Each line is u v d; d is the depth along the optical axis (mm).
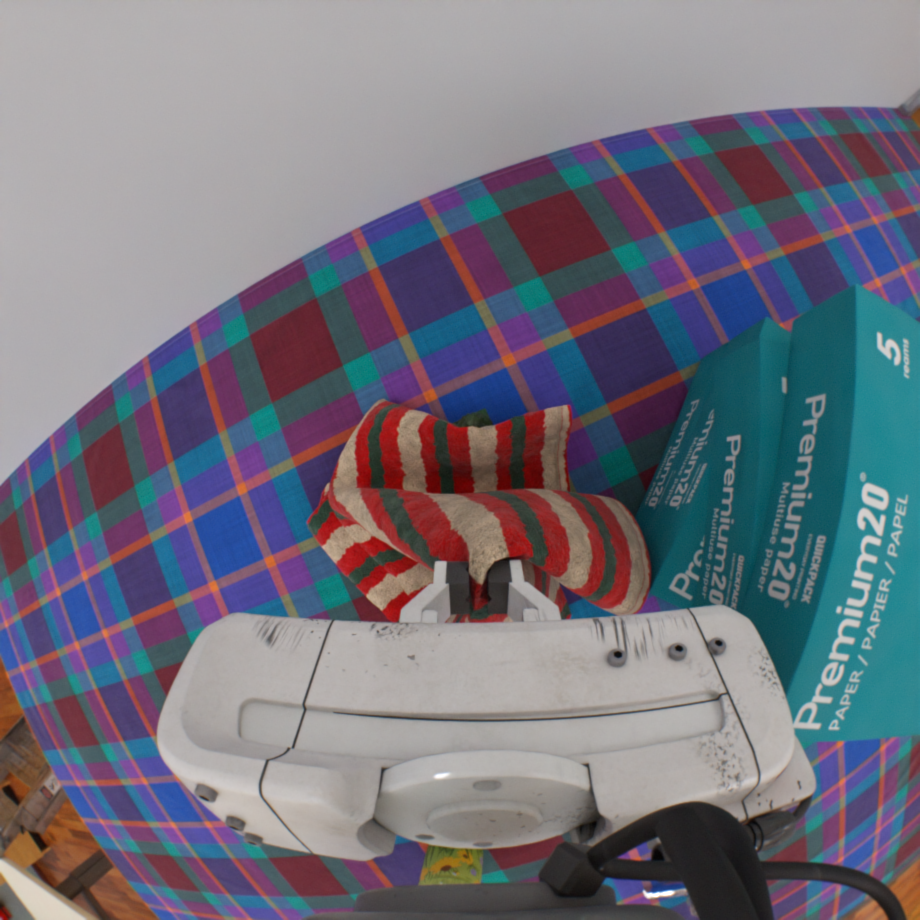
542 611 161
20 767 849
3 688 1343
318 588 405
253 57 186
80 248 249
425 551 232
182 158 235
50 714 438
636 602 250
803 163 377
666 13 224
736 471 228
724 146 389
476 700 119
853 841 315
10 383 319
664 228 392
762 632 175
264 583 411
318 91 237
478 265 407
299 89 228
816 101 361
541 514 232
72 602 437
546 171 406
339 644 139
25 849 1107
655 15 227
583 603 382
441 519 239
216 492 420
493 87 291
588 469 388
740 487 222
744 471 219
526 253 403
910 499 136
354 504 323
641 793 87
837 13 183
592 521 257
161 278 342
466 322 405
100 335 358
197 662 122
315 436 413
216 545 418
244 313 428
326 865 389
